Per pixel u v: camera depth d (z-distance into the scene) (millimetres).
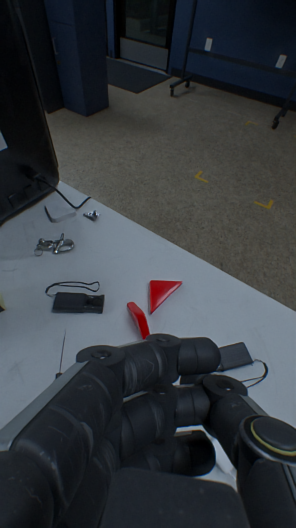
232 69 2819
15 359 401
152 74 3198
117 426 101
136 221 1485
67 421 64
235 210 1611
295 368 421
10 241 553
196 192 1704
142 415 114
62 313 455
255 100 2885
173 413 125
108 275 514
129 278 513
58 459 55
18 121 469
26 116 477
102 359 101
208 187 1750
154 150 2020
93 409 73
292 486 74
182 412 125
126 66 3338
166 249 569
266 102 2840
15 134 477
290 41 2396
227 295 503
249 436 95
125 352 111
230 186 1775
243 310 484
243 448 95
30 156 531
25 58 424
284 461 84
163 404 122
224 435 110
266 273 1304
